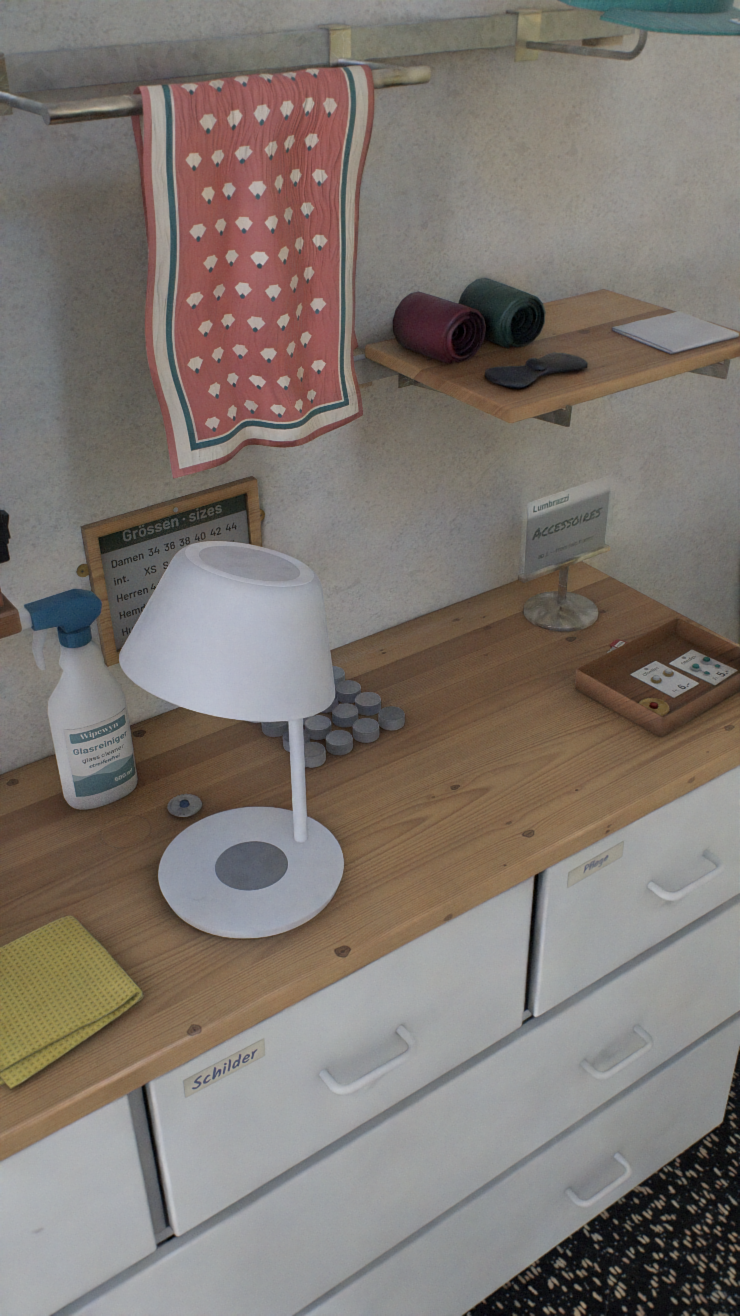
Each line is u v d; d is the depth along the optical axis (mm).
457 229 1435
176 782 1369
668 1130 1795
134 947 1153
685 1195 1906
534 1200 1629
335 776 1374
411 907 1193
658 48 1493
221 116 1008
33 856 1266
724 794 1441
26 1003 1082
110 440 1291
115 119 1147
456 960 1260
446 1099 1374
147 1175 1145
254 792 1351
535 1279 1794
